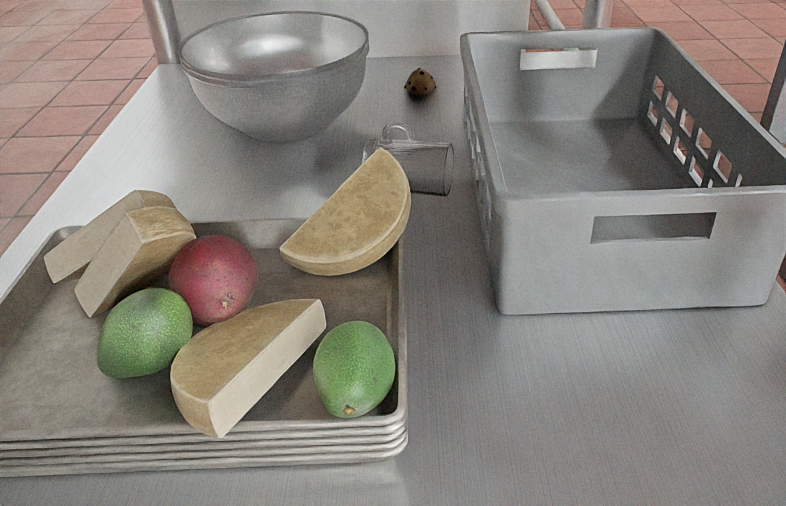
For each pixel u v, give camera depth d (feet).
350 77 2.688
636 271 1.829
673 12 6.638
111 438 1.387
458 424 1.603
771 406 1.628
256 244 2.024
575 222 1.723
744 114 2.032
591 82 2.844
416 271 2.097
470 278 2.062
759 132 1.932
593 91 2.869
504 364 1.761
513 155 2.684
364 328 1.458
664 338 1.828
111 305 1.764
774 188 1.675
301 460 1.441
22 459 1.415
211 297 1.538
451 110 3.085
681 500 1.425
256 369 1.422
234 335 1.527
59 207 2.456
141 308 1.444
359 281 1.877
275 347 1.488
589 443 1.550
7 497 1.465
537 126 2.897
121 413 1.505
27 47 6.171
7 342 1.694
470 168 2.632
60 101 5.123
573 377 1.718
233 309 1.574
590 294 1.873
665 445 1.541
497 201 1.690
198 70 2.556
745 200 1.676
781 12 6.561
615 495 1.438
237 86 2.510
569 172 2.562
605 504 1.421
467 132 2.714
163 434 1.374
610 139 2.781
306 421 1.378
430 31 3.941
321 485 1.473
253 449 1.423
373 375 1.360
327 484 1.475
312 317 1.635
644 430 1.577
